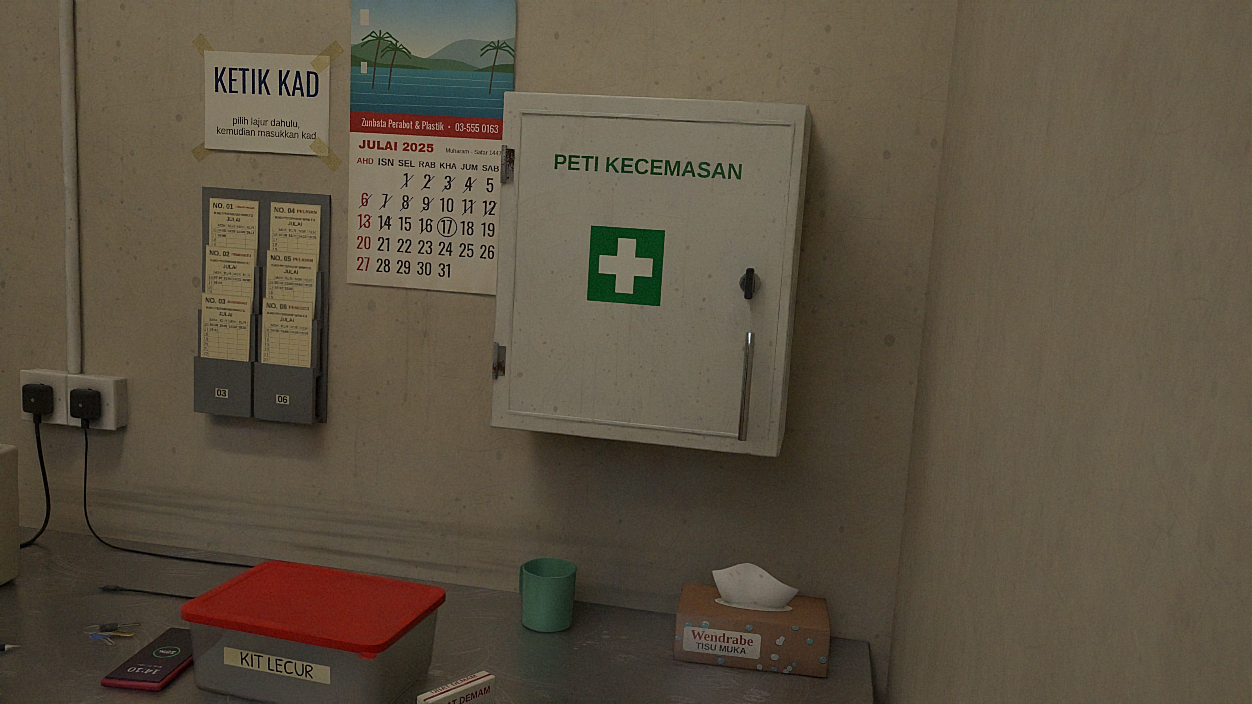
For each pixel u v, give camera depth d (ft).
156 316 5.594
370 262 5.296
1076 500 1.713
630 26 4.880
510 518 5.335
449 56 5.068
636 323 4.496
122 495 5.786
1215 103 1.240
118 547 5.645
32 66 5.543
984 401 2.771
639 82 4.906
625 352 4.523
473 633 4.840
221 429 5.606
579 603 5.271
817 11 4.702
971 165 3.529
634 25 4.875
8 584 5.108
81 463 5.811
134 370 5.665
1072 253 1.903
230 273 5.407
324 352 5.405
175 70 5.380
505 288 4.595
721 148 4.323
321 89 5.226
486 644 4.732
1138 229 1.502
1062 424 1.858
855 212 4.784
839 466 4.955
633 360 4.520
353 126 5.217
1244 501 1.051
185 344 5.582
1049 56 2.311
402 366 5.345
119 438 5.741
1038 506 1.996
